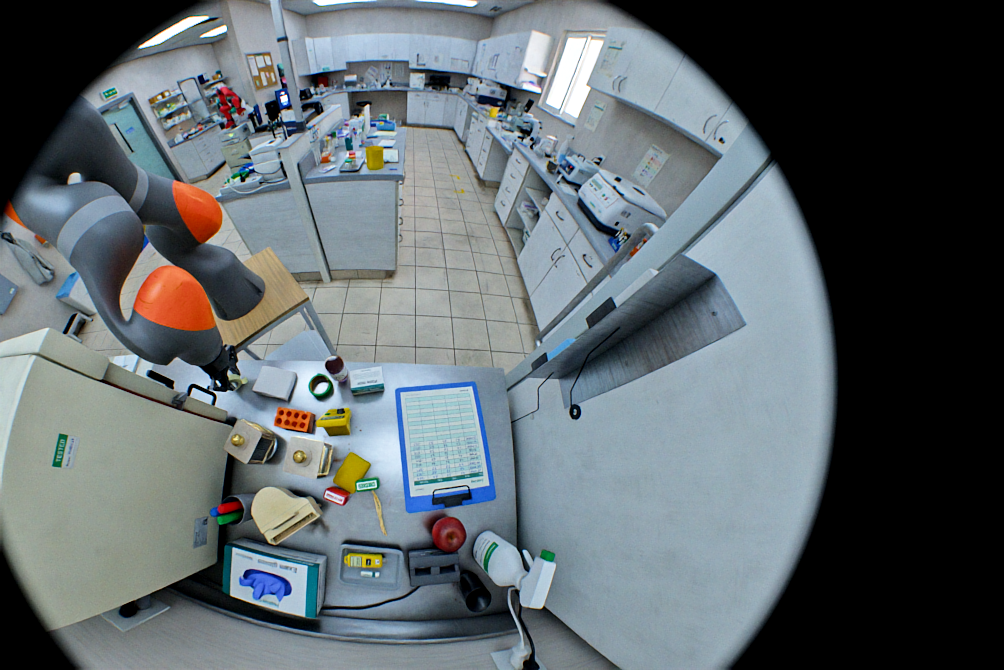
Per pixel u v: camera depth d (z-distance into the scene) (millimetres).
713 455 137
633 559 207
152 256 2161
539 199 1585
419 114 3665
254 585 340
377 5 1556
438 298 1842
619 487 265
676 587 133
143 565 218
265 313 747
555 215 1282
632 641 152
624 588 203
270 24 1202
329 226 1396
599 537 280
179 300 259
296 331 1693
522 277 1999
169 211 334
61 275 1298
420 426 559
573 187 1213
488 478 517
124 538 200
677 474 177
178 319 267
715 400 141
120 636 140
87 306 1649
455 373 617
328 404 576
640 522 215
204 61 1760
